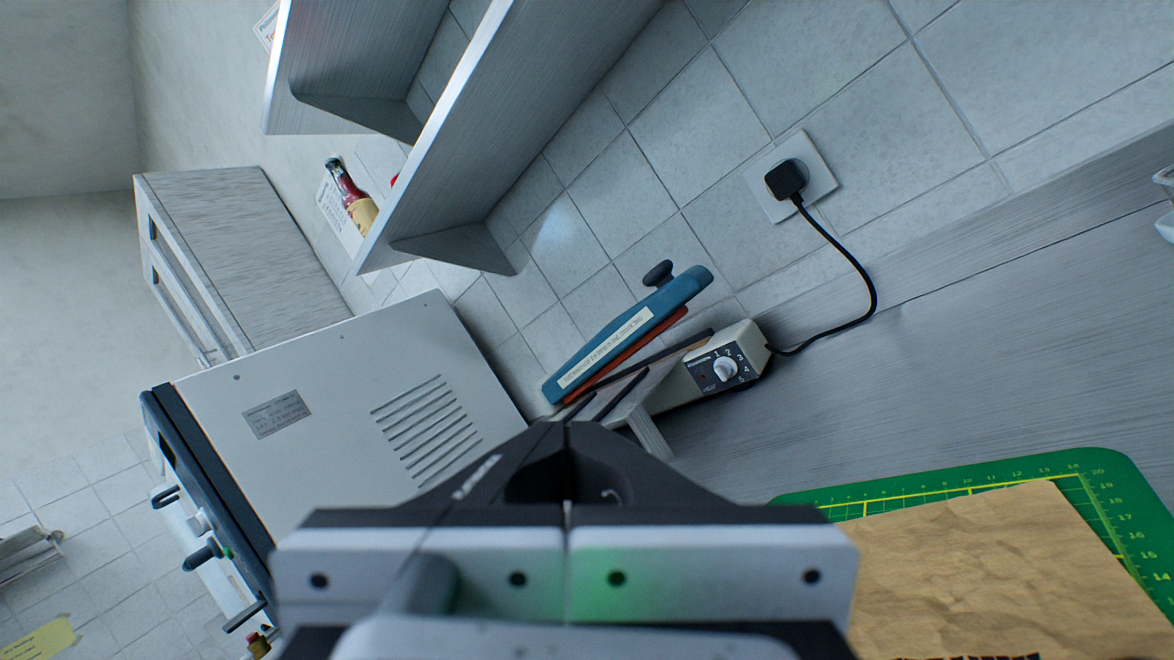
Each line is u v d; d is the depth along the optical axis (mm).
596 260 755
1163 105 367
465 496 91
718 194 599
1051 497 190
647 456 111
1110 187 386
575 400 788
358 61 732
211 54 1278
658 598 63
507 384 1031
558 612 64
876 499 251
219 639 1164
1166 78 361
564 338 868
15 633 1419
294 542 62
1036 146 416
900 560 206
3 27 1363
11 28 1375
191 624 1671
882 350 426
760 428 427
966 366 322
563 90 598
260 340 1153
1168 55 357
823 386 430
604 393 674
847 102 485
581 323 828
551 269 821
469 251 819
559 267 808
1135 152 371
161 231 1164
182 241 1133
